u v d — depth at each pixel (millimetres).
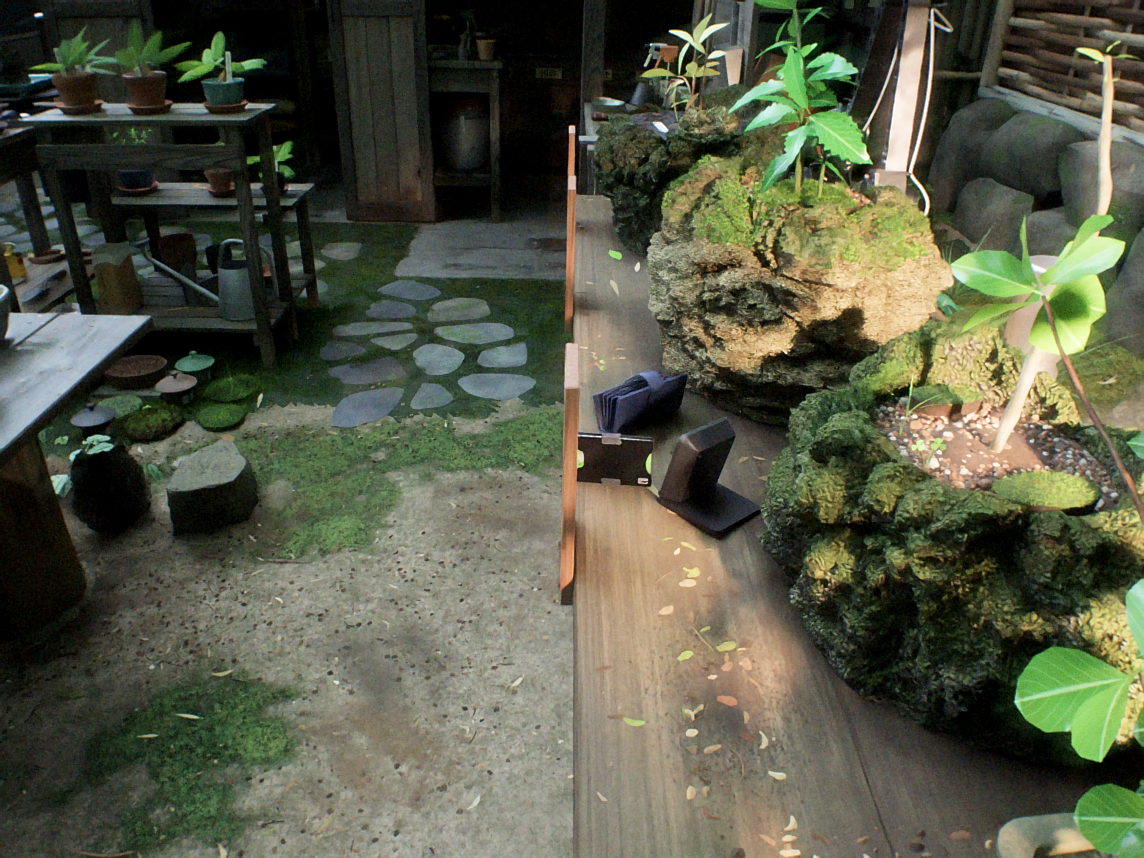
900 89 1266
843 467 626
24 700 1476
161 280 2981
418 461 2223
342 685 1539
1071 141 2375
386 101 3852
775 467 774
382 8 3651
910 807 567
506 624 1694
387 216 4108
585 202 1936
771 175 1050
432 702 1512
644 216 1515
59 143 2602
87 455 1840
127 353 2764
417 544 1915
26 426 1355
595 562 795
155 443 2273
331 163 5282
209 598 1734
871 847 540
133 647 1604
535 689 1544
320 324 3000
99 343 1646
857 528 637
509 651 1628
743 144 1426
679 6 5105
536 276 3501
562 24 5159
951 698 582
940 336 735
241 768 1374
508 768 1391
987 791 578
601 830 549
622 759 599
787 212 979
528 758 1411
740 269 986
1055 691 336
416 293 3294
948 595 575
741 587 768
